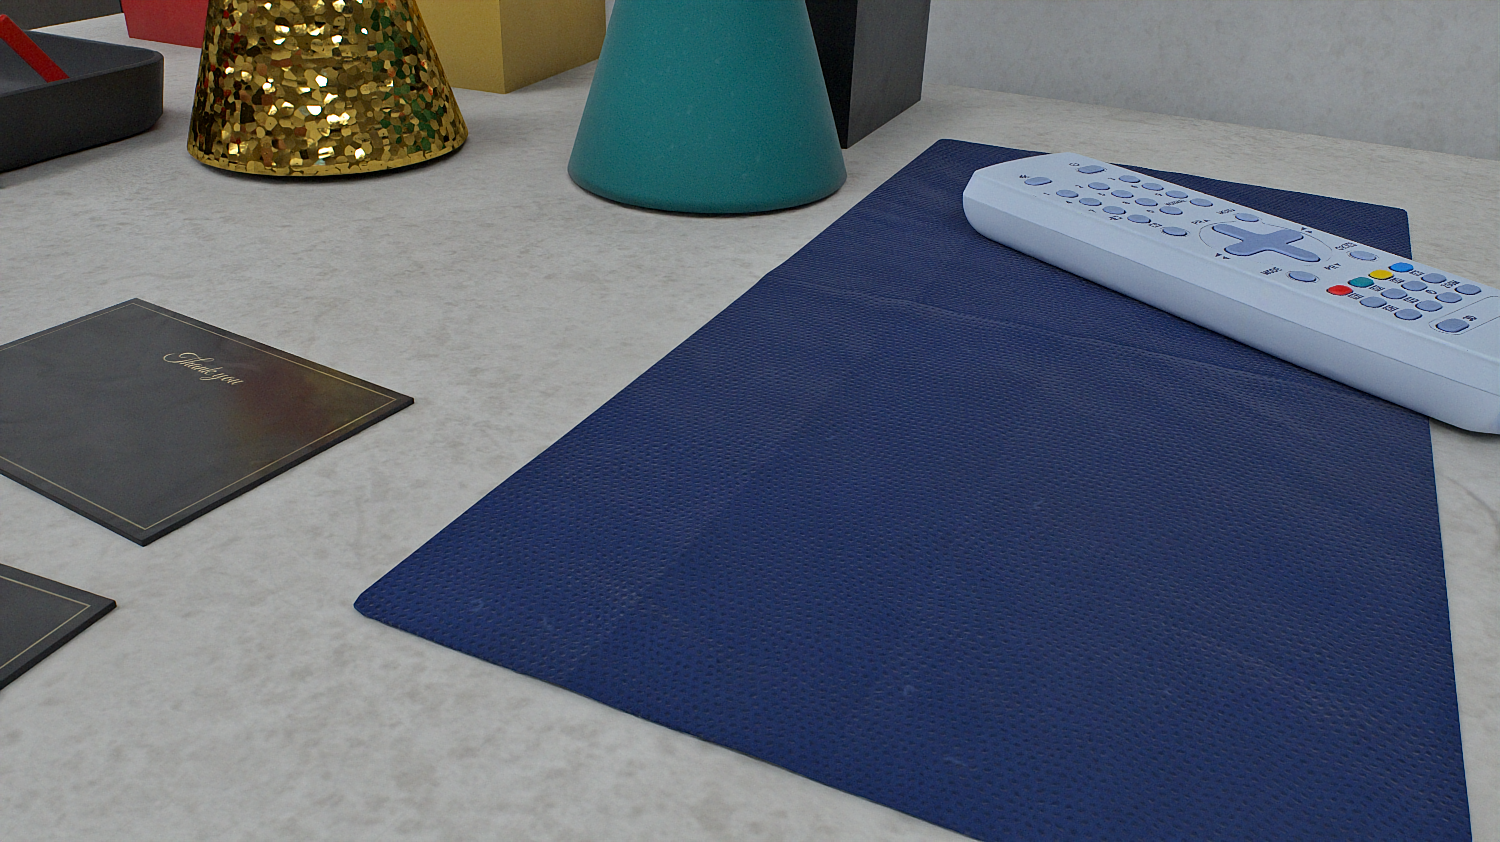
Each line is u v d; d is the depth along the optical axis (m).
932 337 0.335
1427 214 0.456
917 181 0.466
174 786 0.181
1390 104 0.567
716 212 0.419
